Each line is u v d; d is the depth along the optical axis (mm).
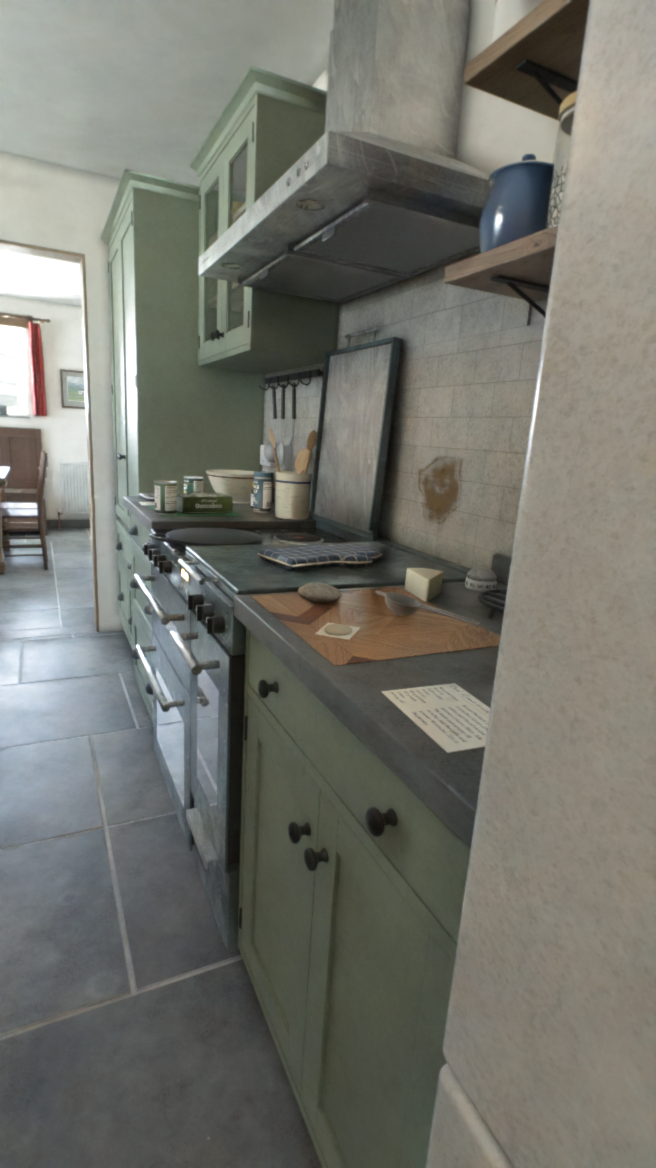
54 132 2552
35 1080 1117
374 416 1731
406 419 1659
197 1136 1045
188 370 2510
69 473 6666
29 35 1916
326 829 844
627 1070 343
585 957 366
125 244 2555
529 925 409
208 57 1971
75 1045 1185
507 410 1302
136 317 2376
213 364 2395
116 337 2992
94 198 2980
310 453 2080
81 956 1382
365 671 781
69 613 3835
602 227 327
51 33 1899
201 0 1710
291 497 2110
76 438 6668
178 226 2359
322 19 1757
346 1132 858
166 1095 1106
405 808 648
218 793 1275
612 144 319
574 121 342
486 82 1034
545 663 383
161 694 1571
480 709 687
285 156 1799
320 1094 932
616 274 321
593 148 330
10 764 2128
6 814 1859
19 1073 1128
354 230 1257
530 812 402
